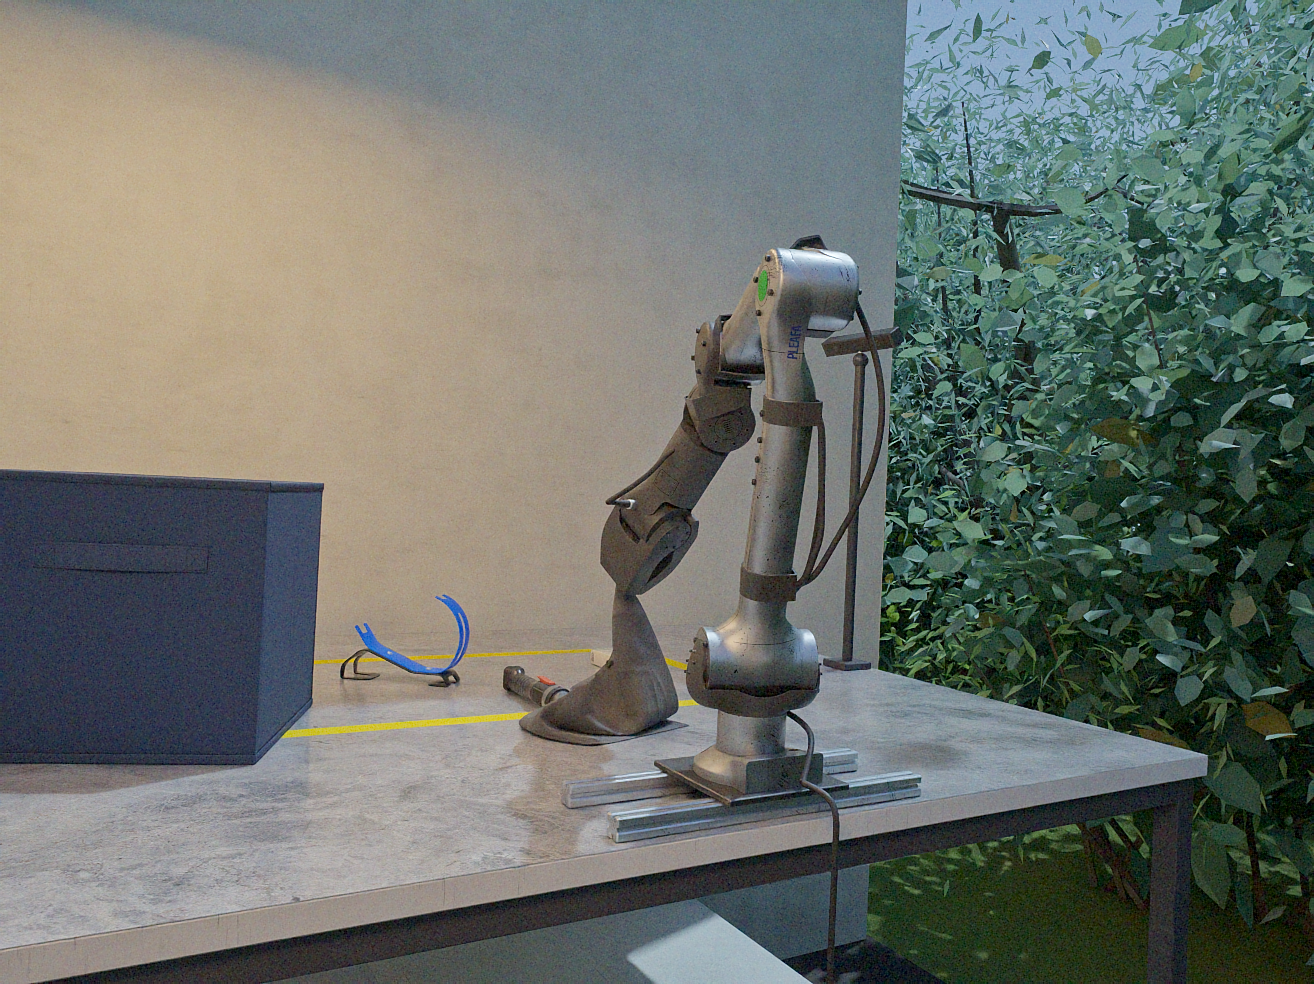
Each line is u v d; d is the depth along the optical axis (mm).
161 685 940
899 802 932
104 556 929
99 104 1629
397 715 1184
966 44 5651
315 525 1181
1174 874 1163
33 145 1584
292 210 1785
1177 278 2704
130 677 936
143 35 1660
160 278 1678
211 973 635
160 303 1679
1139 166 2118
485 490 1975
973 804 974
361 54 1843
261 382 1762
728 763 877
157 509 941
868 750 1123
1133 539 2101
